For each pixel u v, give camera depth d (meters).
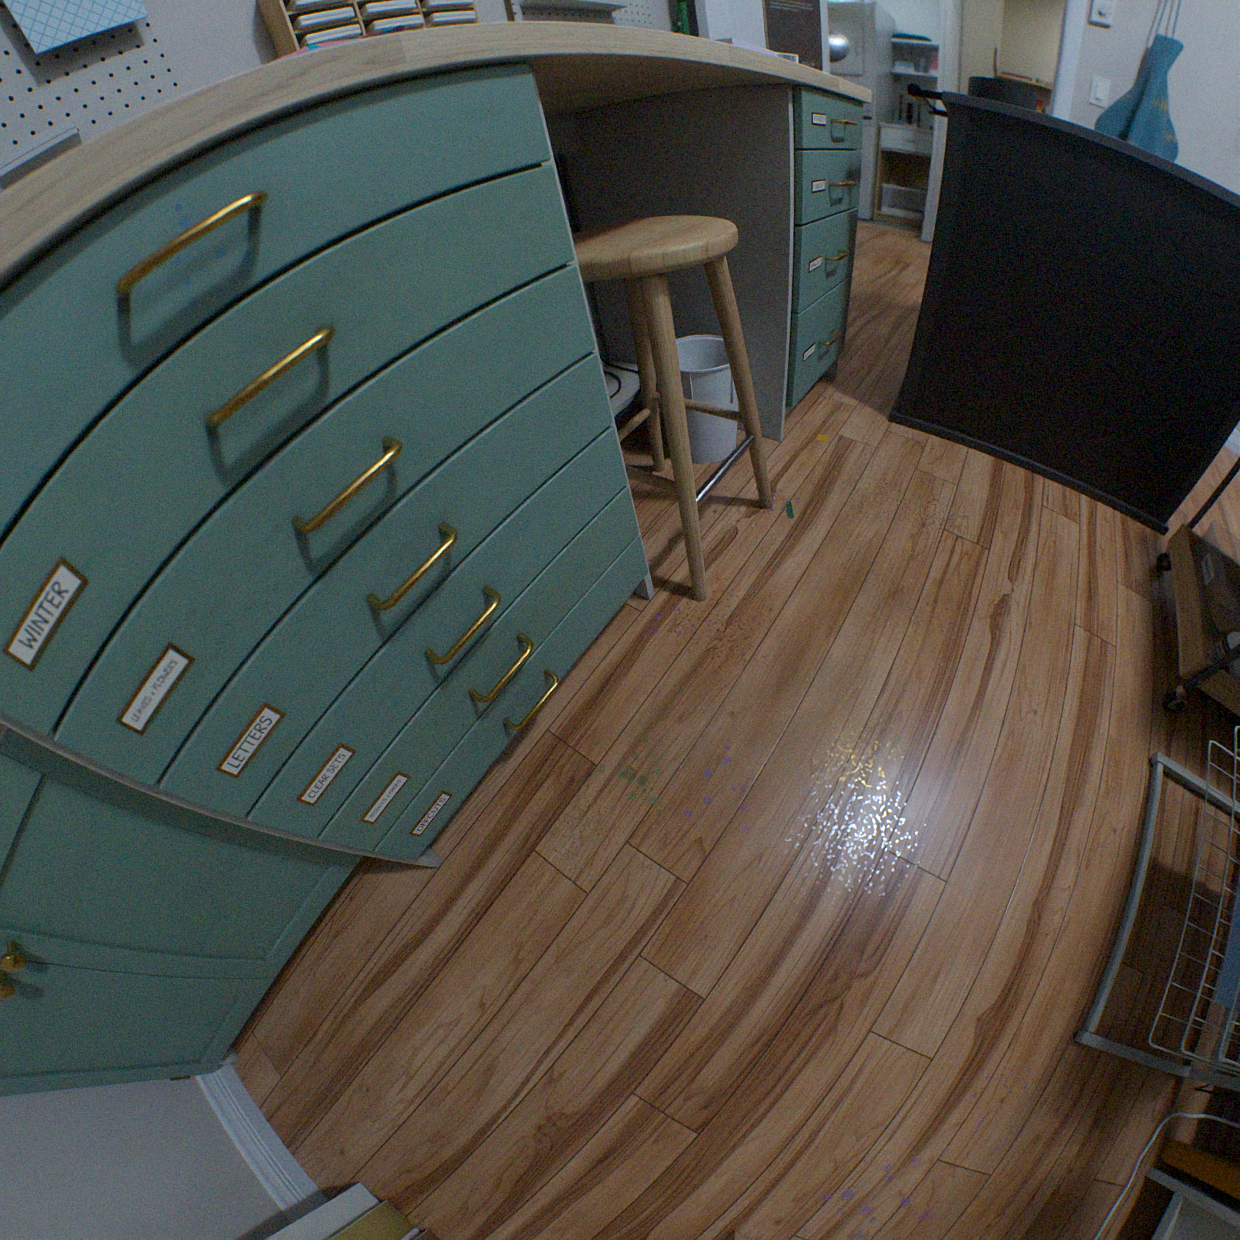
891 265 1.991
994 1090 0.360
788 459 1.078
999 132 0.423
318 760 0.374
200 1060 0.342
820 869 0.599
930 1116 0.365
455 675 0.504
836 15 1.355
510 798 0.715
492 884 0.639
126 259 0.094
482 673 0.544
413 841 0.551
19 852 0.140
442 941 0.592
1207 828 0.459
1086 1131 0.259
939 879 0.559
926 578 0.842
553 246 0.336
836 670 0.766
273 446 0.238
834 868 0.597
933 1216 0.256
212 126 0.081
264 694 0.302
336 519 0.306
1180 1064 0.241
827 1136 0.380
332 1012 0.518
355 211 0.194
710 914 0.587
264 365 0.206
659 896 0.609
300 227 0.172
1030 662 0.713
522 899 0.623
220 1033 0.384
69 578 0.138
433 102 0.174
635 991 0.537
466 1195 0.343
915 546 0.888
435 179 0.220
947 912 0.530
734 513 0.995
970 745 0.657
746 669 0.790
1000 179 0.505
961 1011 0.446
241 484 0.234
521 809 0.703
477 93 0.190
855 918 0.553
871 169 2.395
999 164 0.479
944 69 1.225
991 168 0.496
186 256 0.124
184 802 0.264
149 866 0.290
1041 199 0.486
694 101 0.516
